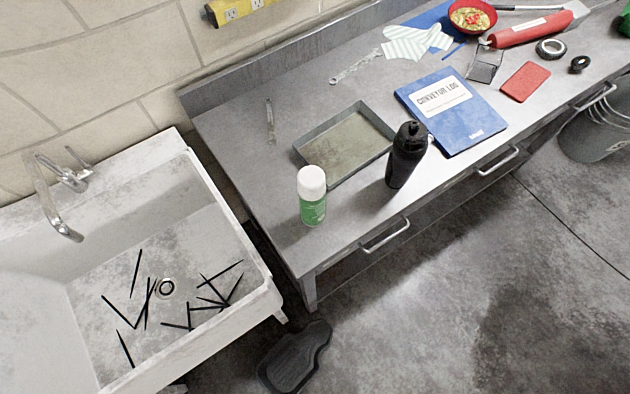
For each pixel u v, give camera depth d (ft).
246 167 3.206
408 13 4.071
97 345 3.644
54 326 3.406
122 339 3.654
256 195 3.081
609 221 6.105
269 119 3.419
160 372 2.940
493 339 5.308
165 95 3.214
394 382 5.077
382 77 3.653
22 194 3.173
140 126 3.322
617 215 6.152
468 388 5.032
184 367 3.315
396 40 3.847
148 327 3.715
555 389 5.026
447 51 3.802
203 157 4.185
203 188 3.989
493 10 3.828
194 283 3.908
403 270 5.771
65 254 3.515
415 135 2.417
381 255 5.205
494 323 5.406
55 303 3.620
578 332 5.342
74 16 2.358
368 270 5.775
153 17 2.619
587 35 3.856
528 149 5.928
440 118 3.343
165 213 3.950
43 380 2.959
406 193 3.073
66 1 2.289
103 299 3.825
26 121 2.702
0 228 3.046
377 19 3.872
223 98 3.469
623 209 6.199
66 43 2.445
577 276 5.702
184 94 3.167
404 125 2.476
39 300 3.433
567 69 3.668
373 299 5.576
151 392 3.336
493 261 5.823
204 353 3.342
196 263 4.005
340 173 3.158
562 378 5.084
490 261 5.824
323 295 4.963
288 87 3.611
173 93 3.248
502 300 5.552
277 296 3.369
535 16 4.016
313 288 3.904
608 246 5.914
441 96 3.457
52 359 3.151
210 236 4.143
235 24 3.061
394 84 3.611
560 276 5.704
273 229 2.940
